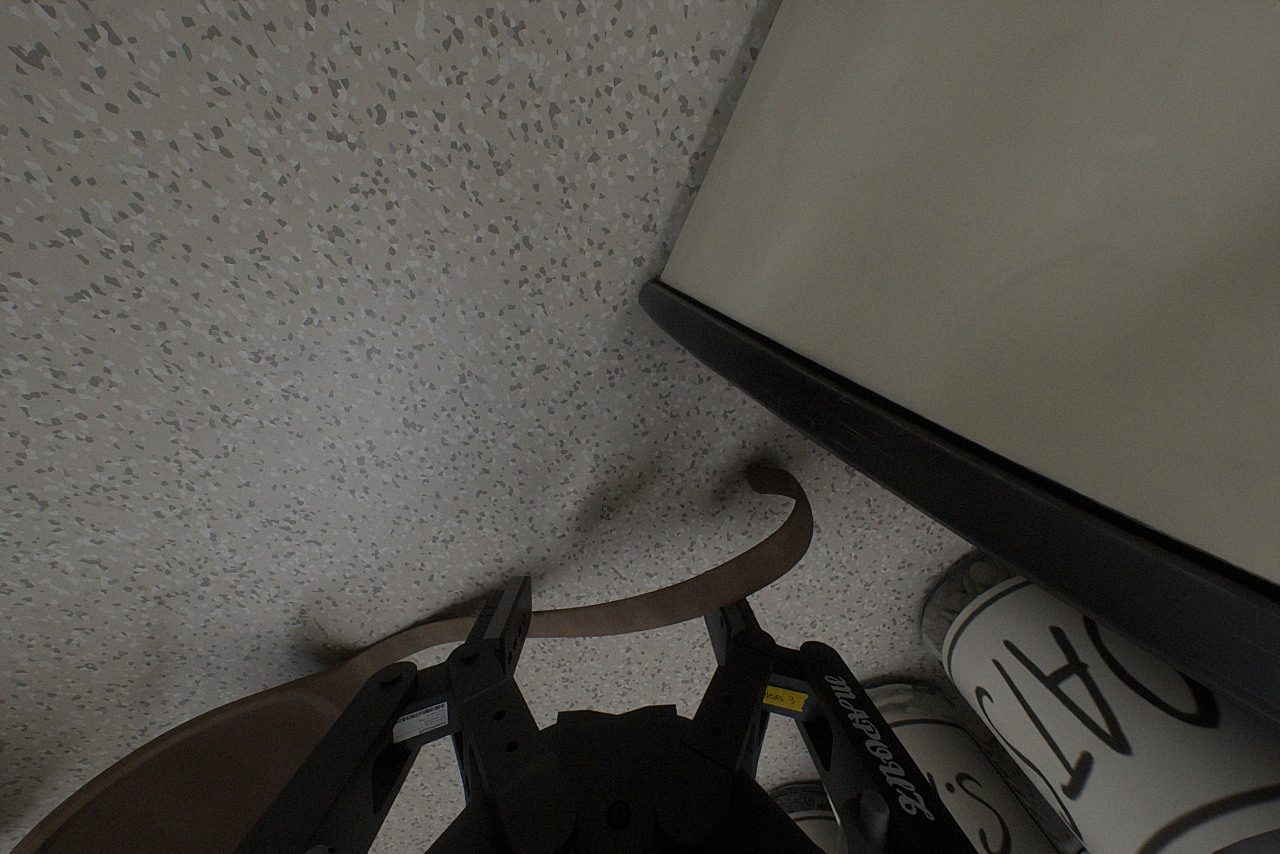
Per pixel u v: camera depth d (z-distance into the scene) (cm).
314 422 17.1
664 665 23.8
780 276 8.1
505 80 13.2
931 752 21.4
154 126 13.4
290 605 20.5
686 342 9.5
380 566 20.0
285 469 17.8
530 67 13.1
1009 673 18.0
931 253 6.0
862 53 7.6
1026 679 17.4
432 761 25.5
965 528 5.3
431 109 13.4
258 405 16.7
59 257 14.6
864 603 22.8
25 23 12.6
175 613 20.2
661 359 16.9
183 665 21.3
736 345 8.1
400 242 14.7
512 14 12.7
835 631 23.5
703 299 10.2
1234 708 14.3
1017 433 5.3
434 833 28.0
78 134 13.5
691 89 13.5
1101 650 16.4
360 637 21.5
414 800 26.6
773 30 11.9
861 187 7.1
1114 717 15.3
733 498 19.7
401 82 13.1
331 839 8.8
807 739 12.4
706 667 24.0
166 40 12.7
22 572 18.8
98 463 17.2
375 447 17.6
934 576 22.2
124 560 18.9
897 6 7.2
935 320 5.9
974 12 6.3
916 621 23.5
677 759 8.7
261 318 15.5
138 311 15.2
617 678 23.9
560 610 16.4
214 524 18.5
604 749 9.8
